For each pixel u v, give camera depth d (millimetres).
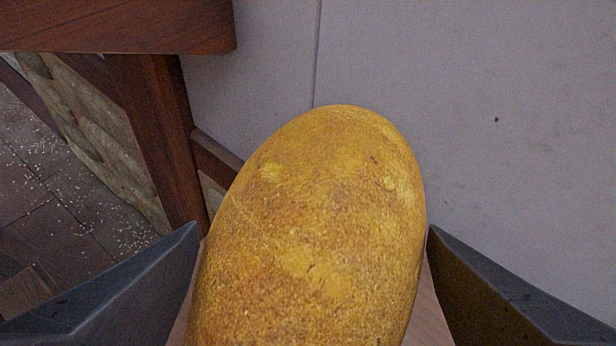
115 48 302
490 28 230
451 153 302
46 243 1147
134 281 88
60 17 260
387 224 109
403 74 289
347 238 105
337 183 109
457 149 296
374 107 328
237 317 104
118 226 1201
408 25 264
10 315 863
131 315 88
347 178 110
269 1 339
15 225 1180
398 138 124
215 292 109
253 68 411
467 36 242
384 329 108
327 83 349
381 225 109
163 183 794
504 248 321
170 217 922
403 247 111
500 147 270
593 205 250
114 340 82
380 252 107
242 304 104
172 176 726
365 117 124
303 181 109
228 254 110
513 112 250
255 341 101
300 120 126
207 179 655
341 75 332
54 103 1055
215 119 538
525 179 272
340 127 119
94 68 713
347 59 317
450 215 341
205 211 756
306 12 318
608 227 252
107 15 284
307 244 104
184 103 561
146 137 695
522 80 235
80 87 813
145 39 318
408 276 113
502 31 227
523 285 88
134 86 592
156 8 311
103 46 294
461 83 262
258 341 101
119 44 303
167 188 795
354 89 331
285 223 106
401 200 114
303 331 101
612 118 214
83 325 73
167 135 618
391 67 293
